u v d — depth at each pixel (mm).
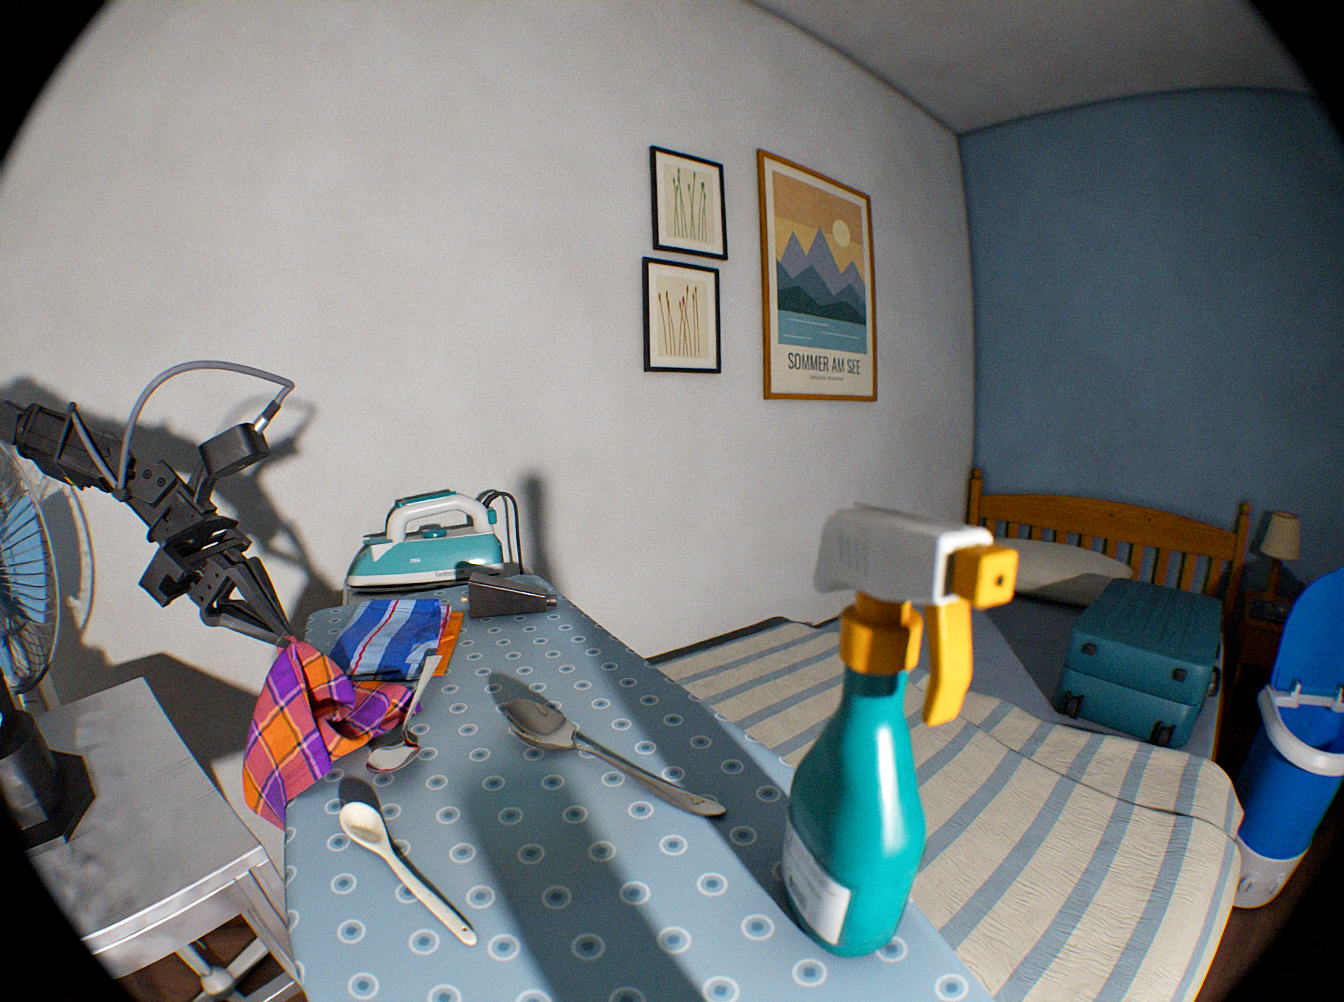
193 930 193
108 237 512
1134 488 1618
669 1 1083
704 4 1144
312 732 313
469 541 836
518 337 1022
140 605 634
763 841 281
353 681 438
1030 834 558
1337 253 690
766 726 930
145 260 574
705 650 1262
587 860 267
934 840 594
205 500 309
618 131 1074
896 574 169
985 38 1227
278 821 291
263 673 786
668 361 1227
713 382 1318
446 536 835
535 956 195
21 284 389
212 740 717
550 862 264
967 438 2181
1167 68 973
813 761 219
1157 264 1396
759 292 1373
